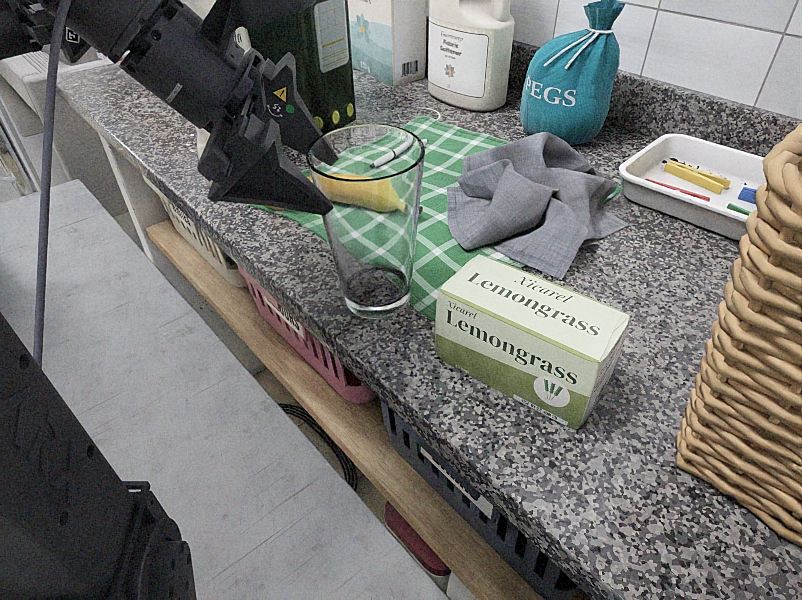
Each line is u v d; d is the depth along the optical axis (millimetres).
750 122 651
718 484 346
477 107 822
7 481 188
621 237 575
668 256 549
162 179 690
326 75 727
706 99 677
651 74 732
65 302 634
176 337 587
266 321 950
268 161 361
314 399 818
